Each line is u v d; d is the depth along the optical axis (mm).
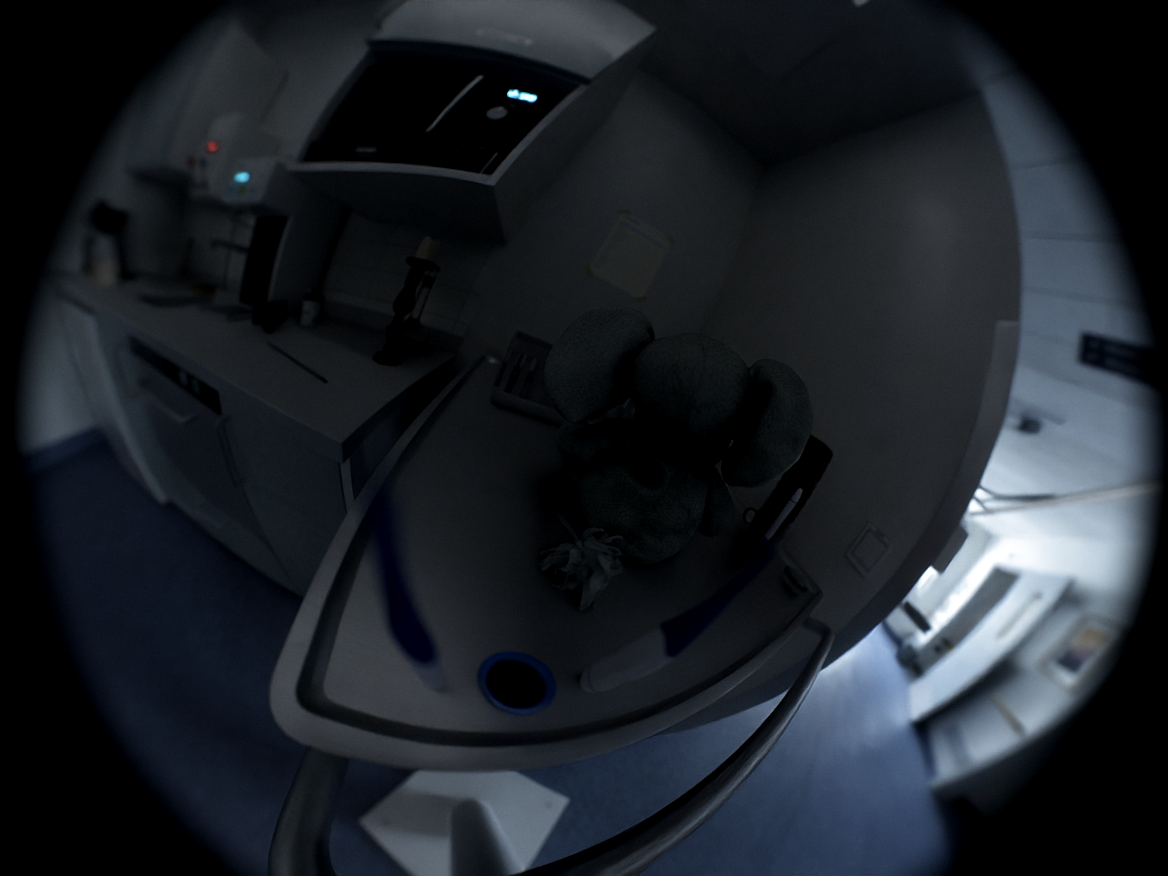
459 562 130
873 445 247
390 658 51
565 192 541
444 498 172
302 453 174
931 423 120
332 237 309
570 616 130
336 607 51
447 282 597
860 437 281
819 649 127
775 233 517
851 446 299
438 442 231
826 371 382
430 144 146
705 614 55
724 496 182
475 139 170
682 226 664
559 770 237
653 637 66
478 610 106
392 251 472
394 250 474
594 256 677
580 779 212
